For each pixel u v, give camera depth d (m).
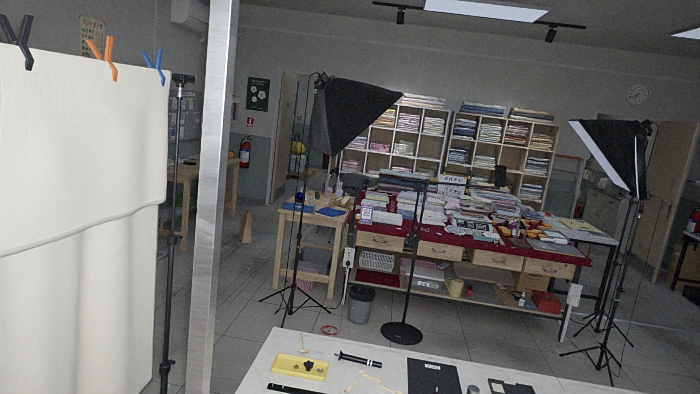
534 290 4.035
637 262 6.134
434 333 3.656
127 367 1.411
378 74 6.435
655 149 6.160
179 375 2.714
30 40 2.991
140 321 1.482
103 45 3.710
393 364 1.774
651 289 5.469
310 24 6.405
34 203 0.910
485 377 1.771
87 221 1.095
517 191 6.239
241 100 6.718
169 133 4.987
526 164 6.222
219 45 1.015
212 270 1.127
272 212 6.612
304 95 10.876
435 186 5.171
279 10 6.414
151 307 1.537
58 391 1.126
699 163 6.057
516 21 5.073
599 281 5.504
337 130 3.178
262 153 6.838
